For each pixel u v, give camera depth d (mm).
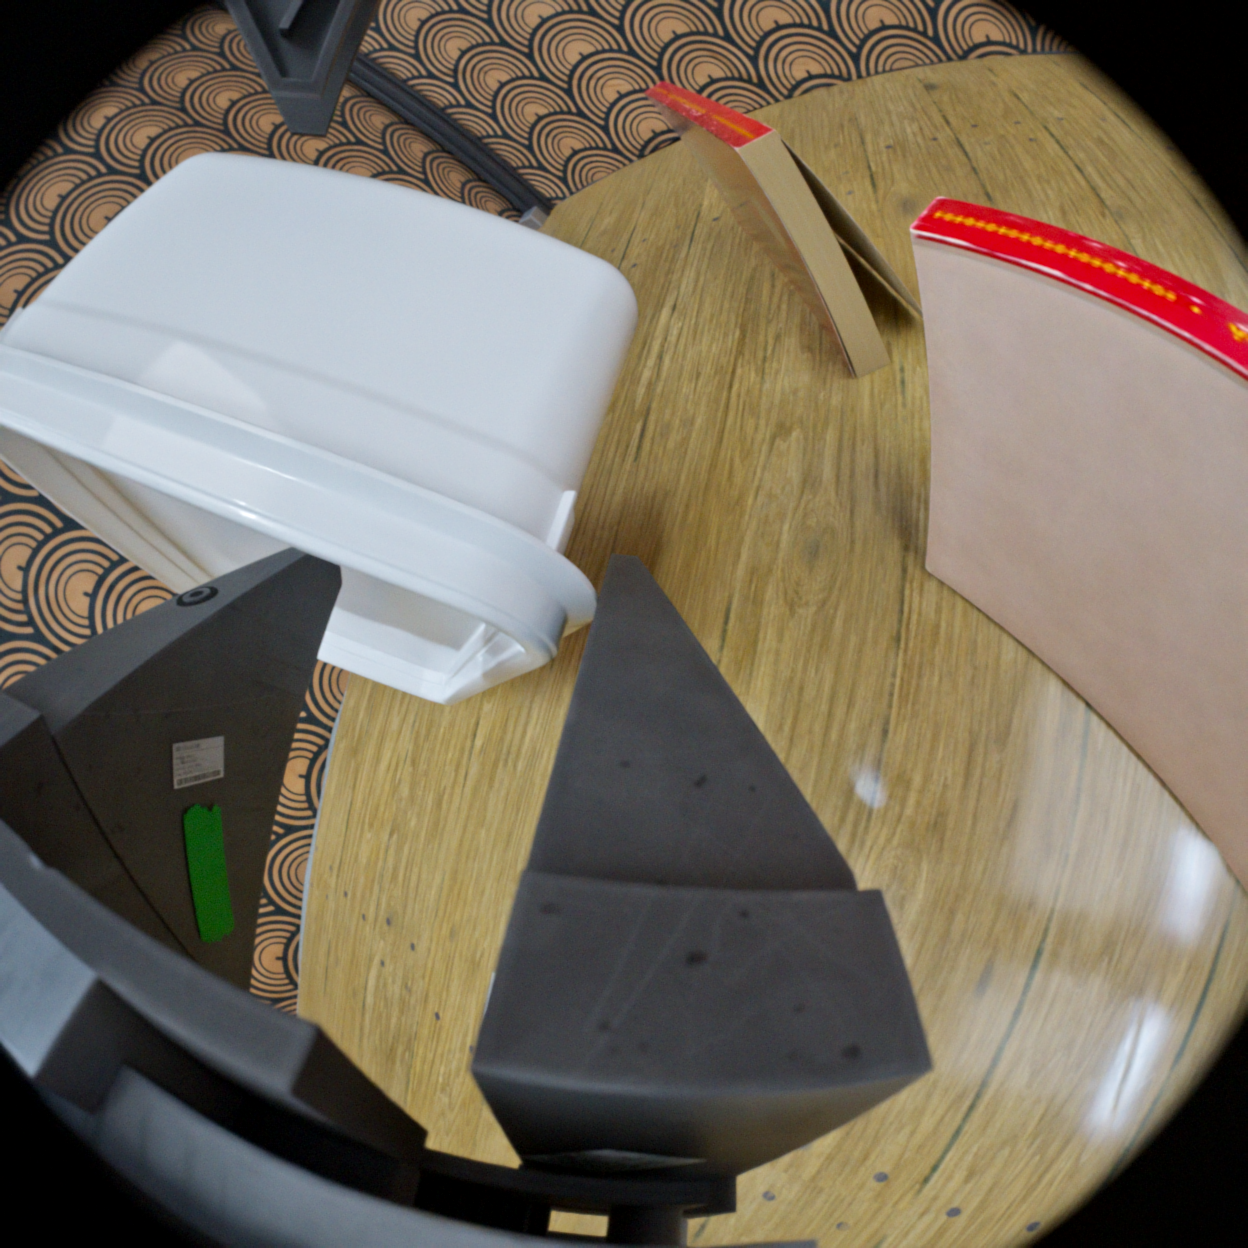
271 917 421
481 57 353
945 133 220
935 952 143
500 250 84
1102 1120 65
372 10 59
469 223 83
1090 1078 79
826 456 234
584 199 545
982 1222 69
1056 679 145
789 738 209
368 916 365
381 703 433
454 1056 265
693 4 259
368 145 406
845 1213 106
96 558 293
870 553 208
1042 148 164
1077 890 116
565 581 74
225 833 69
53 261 192
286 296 66
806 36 264
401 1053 297
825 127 305
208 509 55
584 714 52
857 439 225
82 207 192
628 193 472
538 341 83
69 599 275
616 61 358
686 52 330
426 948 310
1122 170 122
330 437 66
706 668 62
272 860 432
